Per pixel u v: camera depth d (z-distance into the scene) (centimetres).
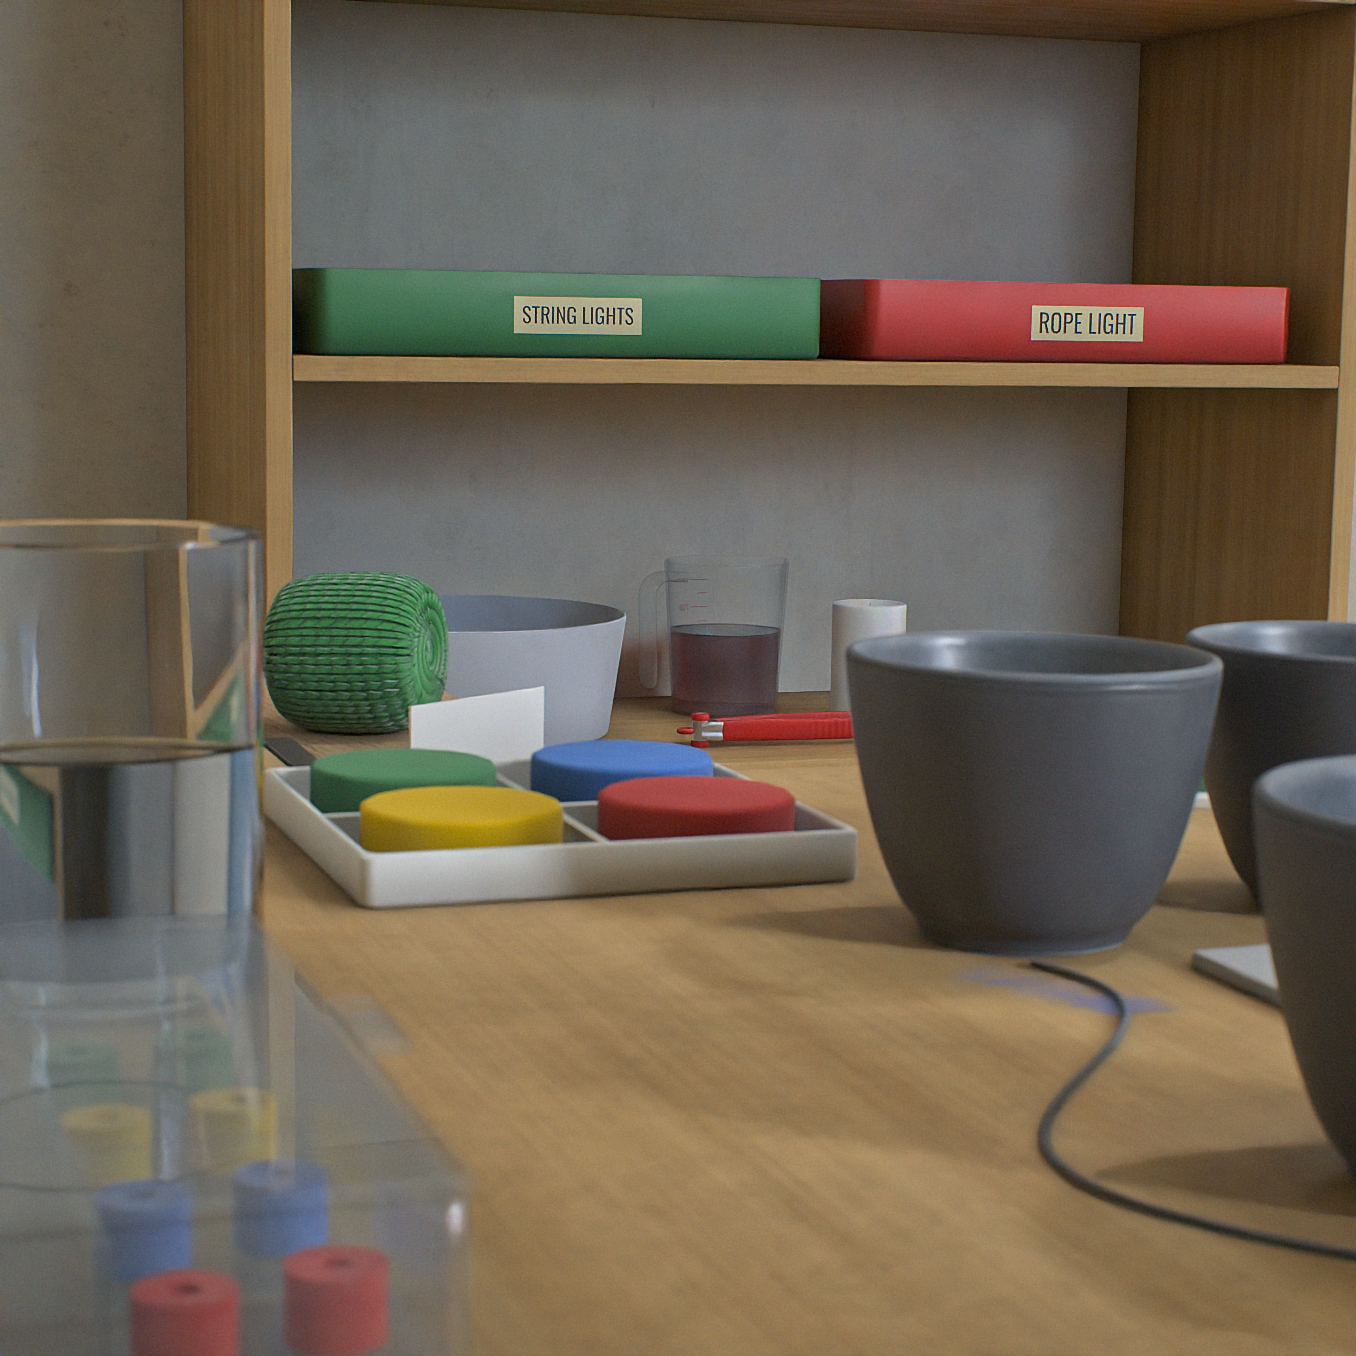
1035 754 61.2
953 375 232.3
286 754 110.9
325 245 252.8
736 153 265.0
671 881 70.1
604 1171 47.4
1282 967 46.3
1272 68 254.0
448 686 227.8
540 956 63.1
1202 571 268.9
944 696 61.6
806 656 274.5
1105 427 282.3
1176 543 273.5
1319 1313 41.1
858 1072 53.8
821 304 241.7
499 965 62.1
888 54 268.9
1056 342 238.0
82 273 245.8
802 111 266.7
